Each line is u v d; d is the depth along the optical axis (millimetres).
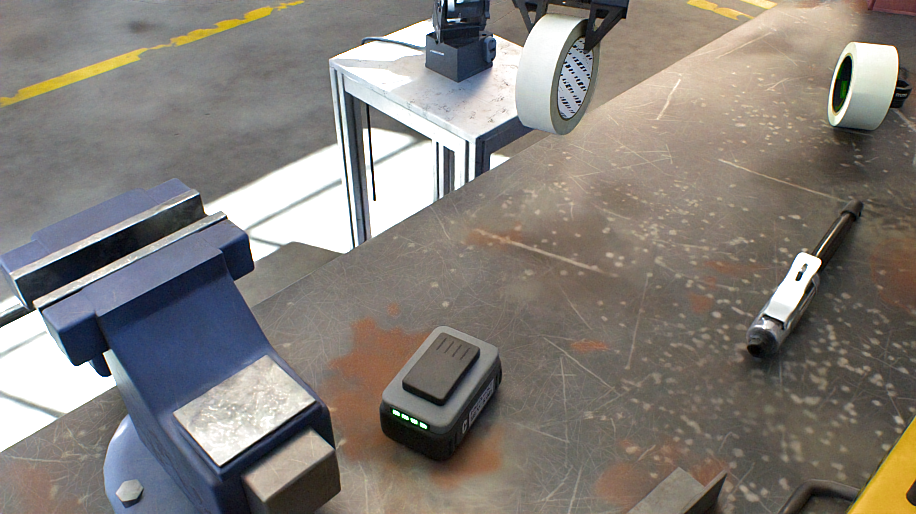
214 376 576
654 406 725
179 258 575
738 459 681
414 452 685
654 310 821
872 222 936
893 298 836
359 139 1630
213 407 554
